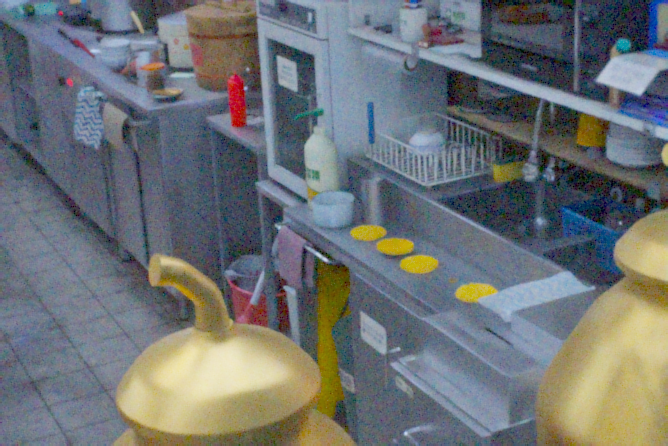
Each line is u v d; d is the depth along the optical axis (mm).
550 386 864
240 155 4471
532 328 2275
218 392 637
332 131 3420
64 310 4737
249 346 665
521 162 3161
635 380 795
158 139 4351
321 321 3509
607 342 819
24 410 3986
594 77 2399
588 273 2779
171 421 635
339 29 3335
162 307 4715
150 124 4442
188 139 4358
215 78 4453
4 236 5565
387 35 3155
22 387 4141
